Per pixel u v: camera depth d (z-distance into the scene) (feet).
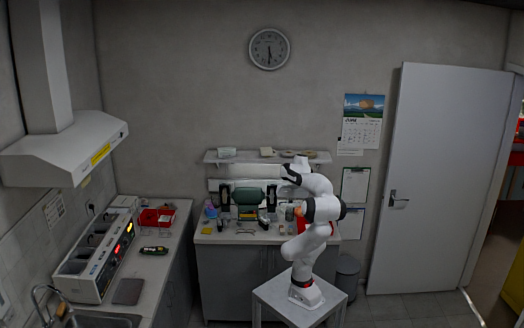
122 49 7.982
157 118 8.709
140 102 8.532
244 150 9.040
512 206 15.264
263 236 8.107
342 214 5.546
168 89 8.412
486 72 7.692
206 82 8.358
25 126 5.451
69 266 6.121
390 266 10.009
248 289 8.667
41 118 5.335
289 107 8.630
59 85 5.413
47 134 5.437
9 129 5.020
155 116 8.687
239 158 8.568
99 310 5.875
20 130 5.315
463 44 7.943
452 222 9.415
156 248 7.336
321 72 8.278
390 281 10.249
